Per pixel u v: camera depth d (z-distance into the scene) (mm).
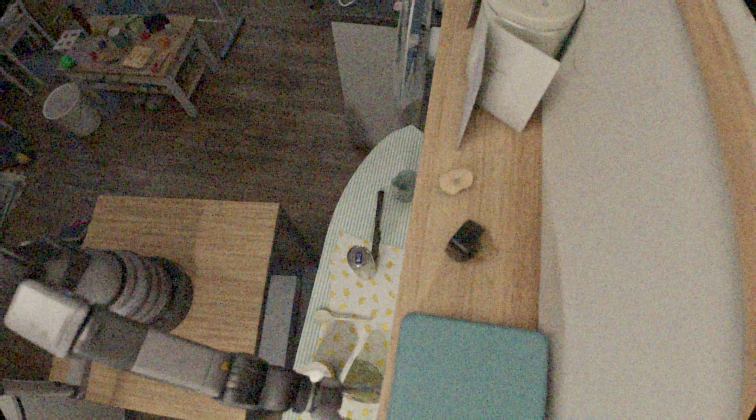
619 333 272
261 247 956
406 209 1023
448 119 558
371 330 904
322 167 2079
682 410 186
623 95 320
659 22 267
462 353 350
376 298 933
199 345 391
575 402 315
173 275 887
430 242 486
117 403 814
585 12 428
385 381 424
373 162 1082
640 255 263
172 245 965
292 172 2072
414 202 508
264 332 1509
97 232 985
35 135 2253
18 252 309
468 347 352
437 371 345
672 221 232
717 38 171
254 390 414
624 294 275
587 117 394
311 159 2100
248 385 410
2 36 2074
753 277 135
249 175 2072
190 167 2104
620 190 307
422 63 1059
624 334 265
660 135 257
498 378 341
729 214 181
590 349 310
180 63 2000
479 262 474
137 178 2089
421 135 1112
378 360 877
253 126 2198
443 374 344
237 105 2262
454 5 654
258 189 2037
